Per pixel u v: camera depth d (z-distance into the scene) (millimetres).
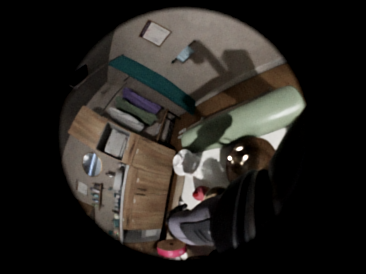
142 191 1005
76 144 682
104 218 550
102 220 490
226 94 1306
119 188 829
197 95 1663
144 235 645
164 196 1203
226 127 263
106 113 1292
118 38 472
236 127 236
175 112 2285
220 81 1246
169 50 862
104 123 865
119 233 392
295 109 80
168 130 2320
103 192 837
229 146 293
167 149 1513
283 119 119
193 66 1098
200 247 115
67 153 474
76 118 506
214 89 1431
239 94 1070
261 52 463
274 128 151
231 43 573
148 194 1046
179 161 310
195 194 229
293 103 81
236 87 1159
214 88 1418
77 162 623
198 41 683
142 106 1686
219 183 255
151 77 1141
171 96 1319
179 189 385
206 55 875
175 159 341
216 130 293
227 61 867
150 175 1187
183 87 1535
